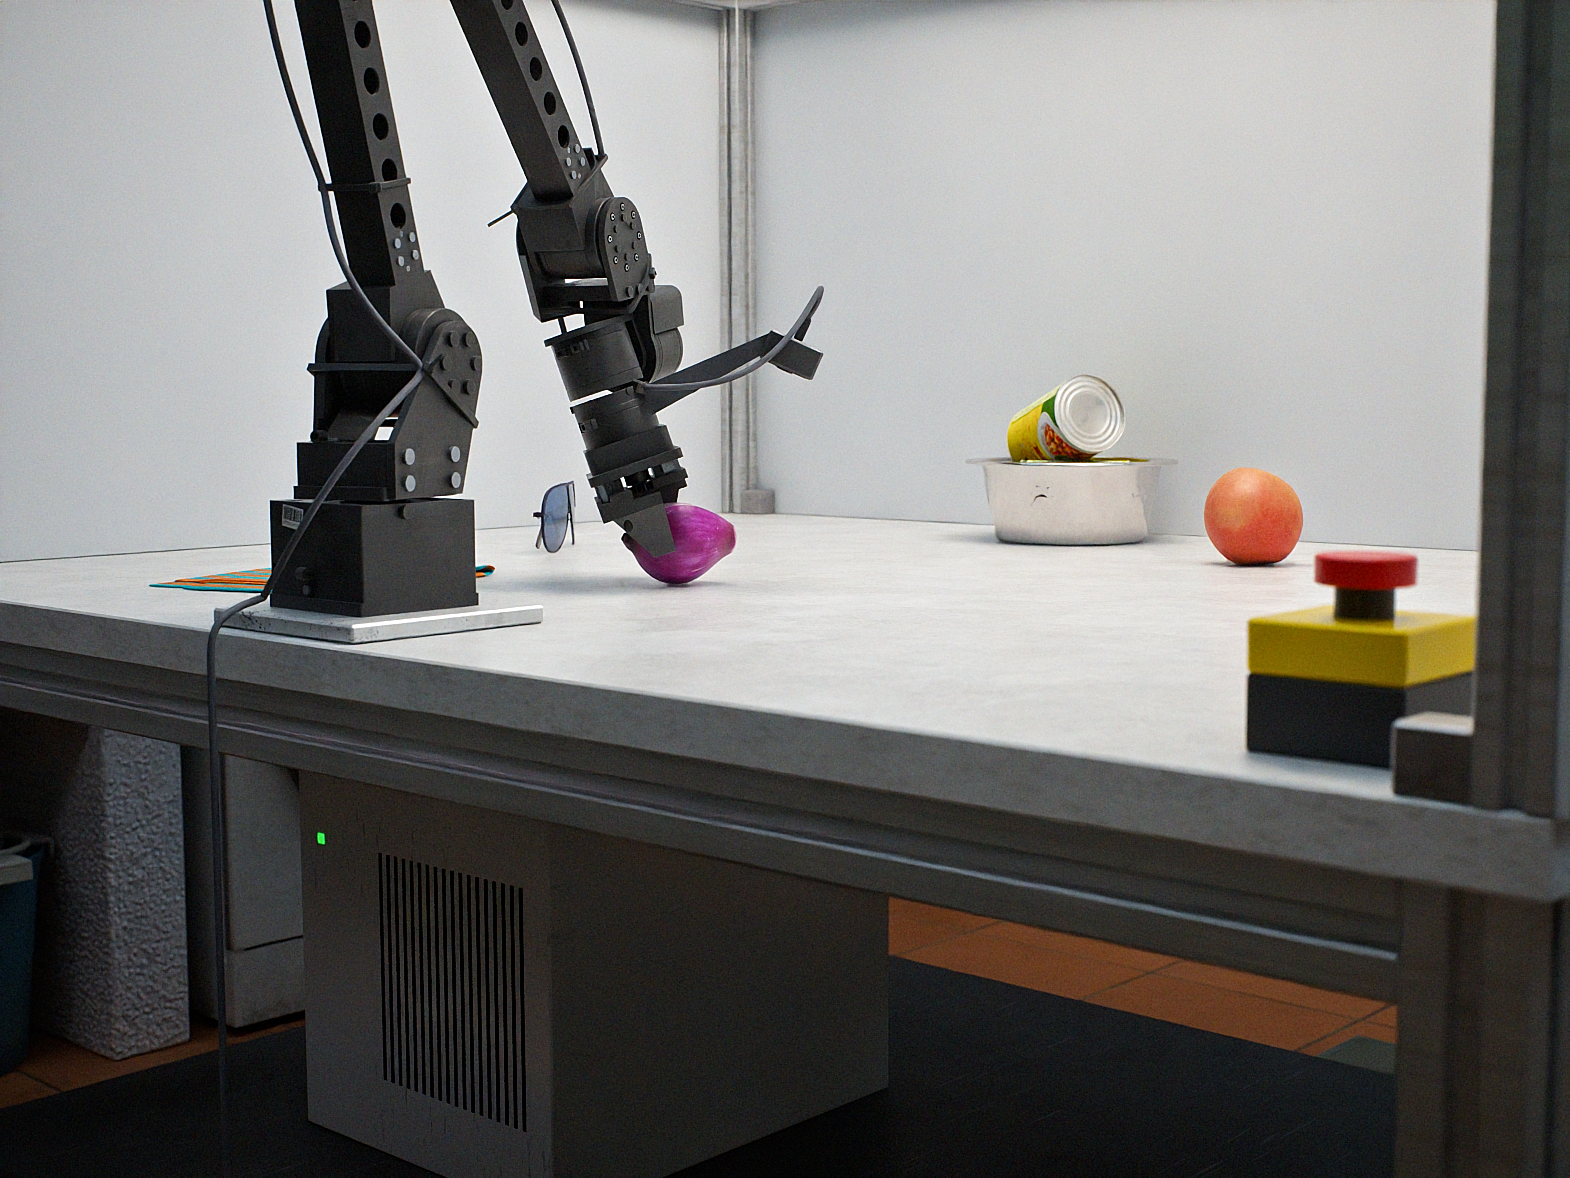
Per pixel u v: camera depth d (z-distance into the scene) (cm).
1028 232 208.3
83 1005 261.9
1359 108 183.1
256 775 266.0
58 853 263.5
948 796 86.3
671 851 156.6
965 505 216.4
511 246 210.9
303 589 123.7
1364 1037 264.6
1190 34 194.1
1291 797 75.4
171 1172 159.9
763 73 231.0
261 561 172.6
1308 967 76.6
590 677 103.2
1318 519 188.9
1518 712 70.1
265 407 190.3
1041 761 82.9
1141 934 81.5
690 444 232.2
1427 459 181.3
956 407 216.2
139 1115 172.4
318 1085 169.3
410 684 110.9
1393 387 183.0
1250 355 192.4
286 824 269.9
